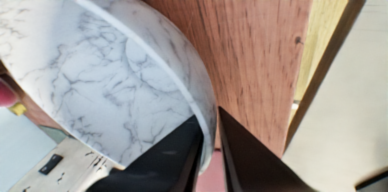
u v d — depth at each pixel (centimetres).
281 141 14.6
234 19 9.8
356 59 18.8
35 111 35.5
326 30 69.5
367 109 21.8
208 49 11.6
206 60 12.2
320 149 28.9
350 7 18.5
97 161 21.8
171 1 10.5
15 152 40.9
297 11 8.5
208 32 10.8
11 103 29.1
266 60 10.6
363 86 20.3
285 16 8.8
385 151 24.6
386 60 17.9
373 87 19.9
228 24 10.1
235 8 9.4
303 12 8.4
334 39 20.9
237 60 11.3
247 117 14.3
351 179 30.7
